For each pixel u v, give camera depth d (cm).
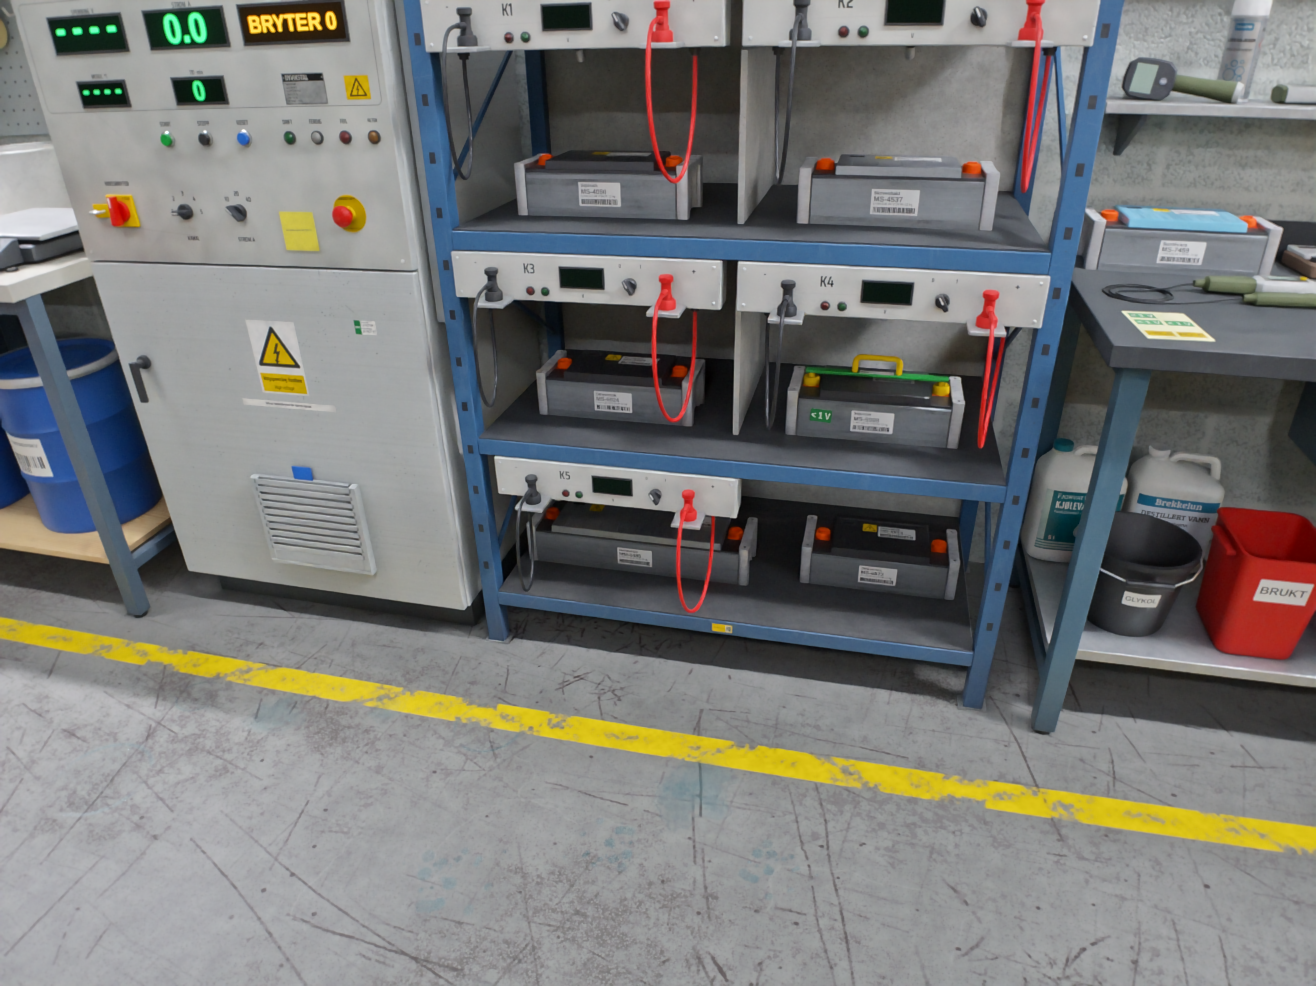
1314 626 179.9
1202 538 193.9
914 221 158.8
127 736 187.3
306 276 175.7
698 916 147.5
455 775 176.6
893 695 194.9
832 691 196.6
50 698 198.3
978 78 182.6
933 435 177.5
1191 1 170.2
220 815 168.0
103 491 209.3
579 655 209.6
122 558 217.0
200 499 212.7
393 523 201.2
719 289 158.6
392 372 181.7
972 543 239.1
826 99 191.7
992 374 209.0
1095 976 135.7
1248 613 167.7
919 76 185.1
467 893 152.2
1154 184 187.5
